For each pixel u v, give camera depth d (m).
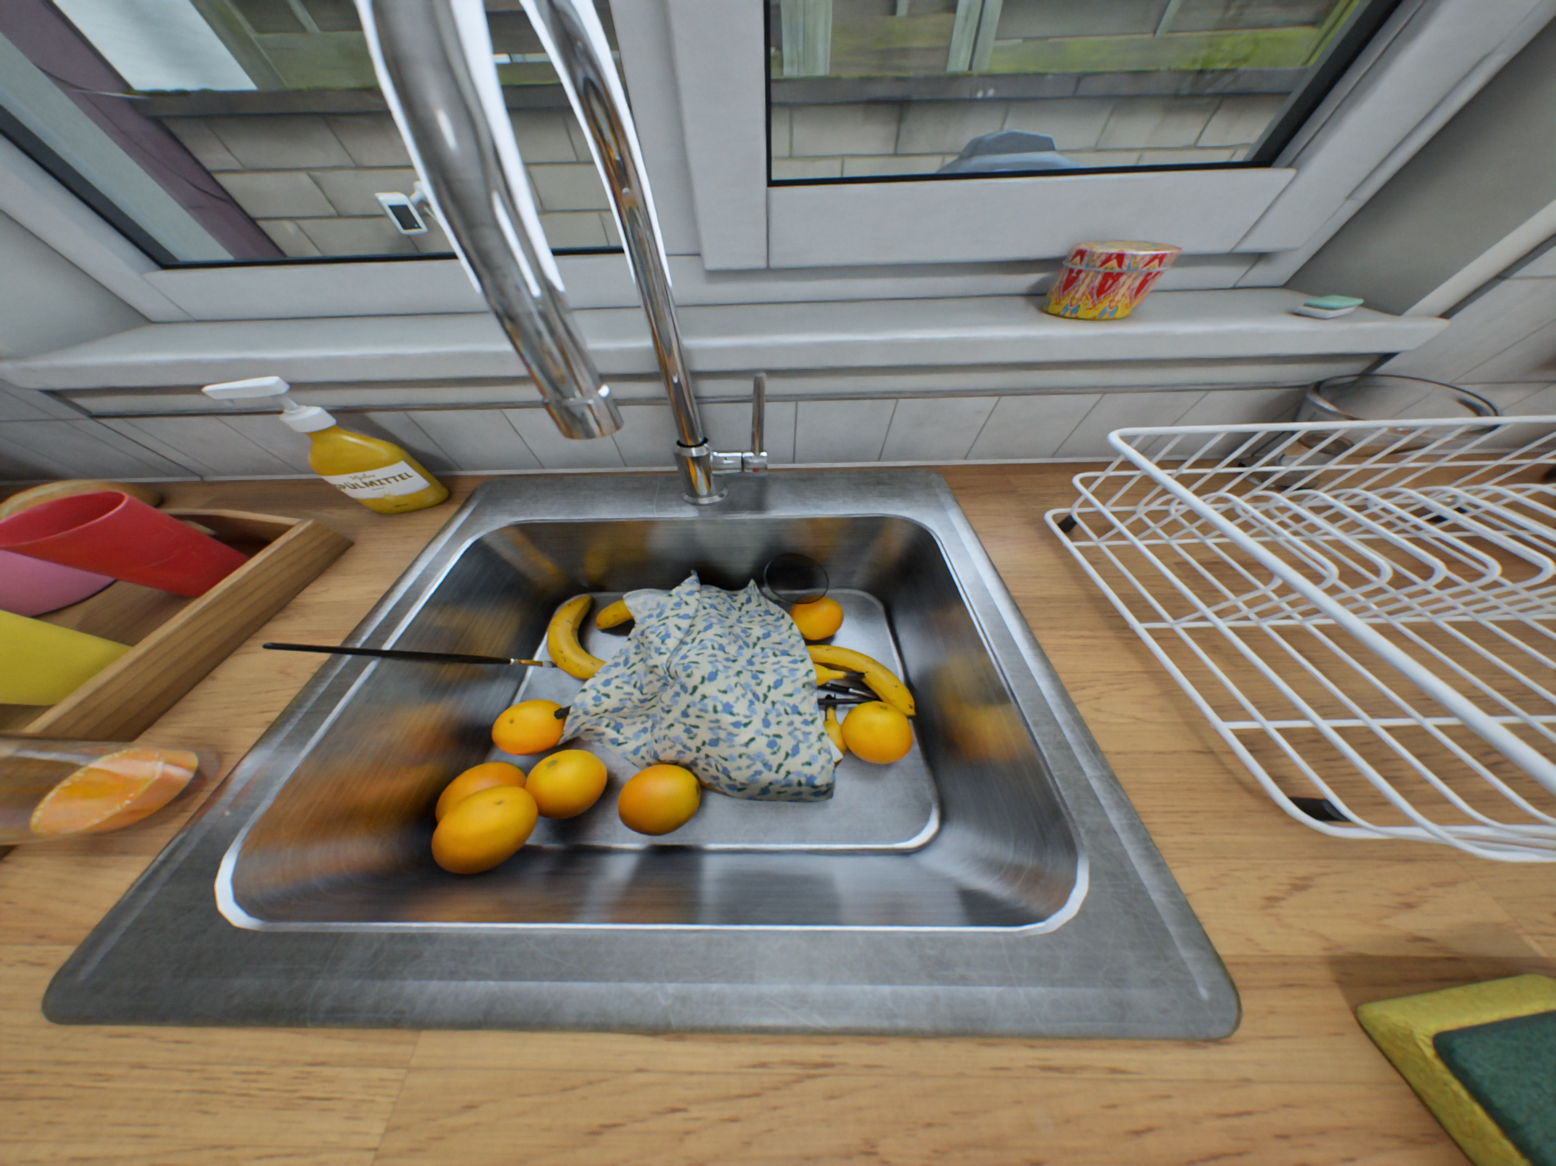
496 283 0.107
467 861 0.262
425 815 0.326
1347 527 0.373
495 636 0.418
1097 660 0.284
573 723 0.390
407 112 0.085
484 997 0.174
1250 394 0.386
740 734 0.328
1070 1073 0.158
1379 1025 0.159
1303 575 0.333
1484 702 0.255
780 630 0.447
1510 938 0.180
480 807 0.280
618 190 0.205
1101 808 0.218
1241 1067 0.157
